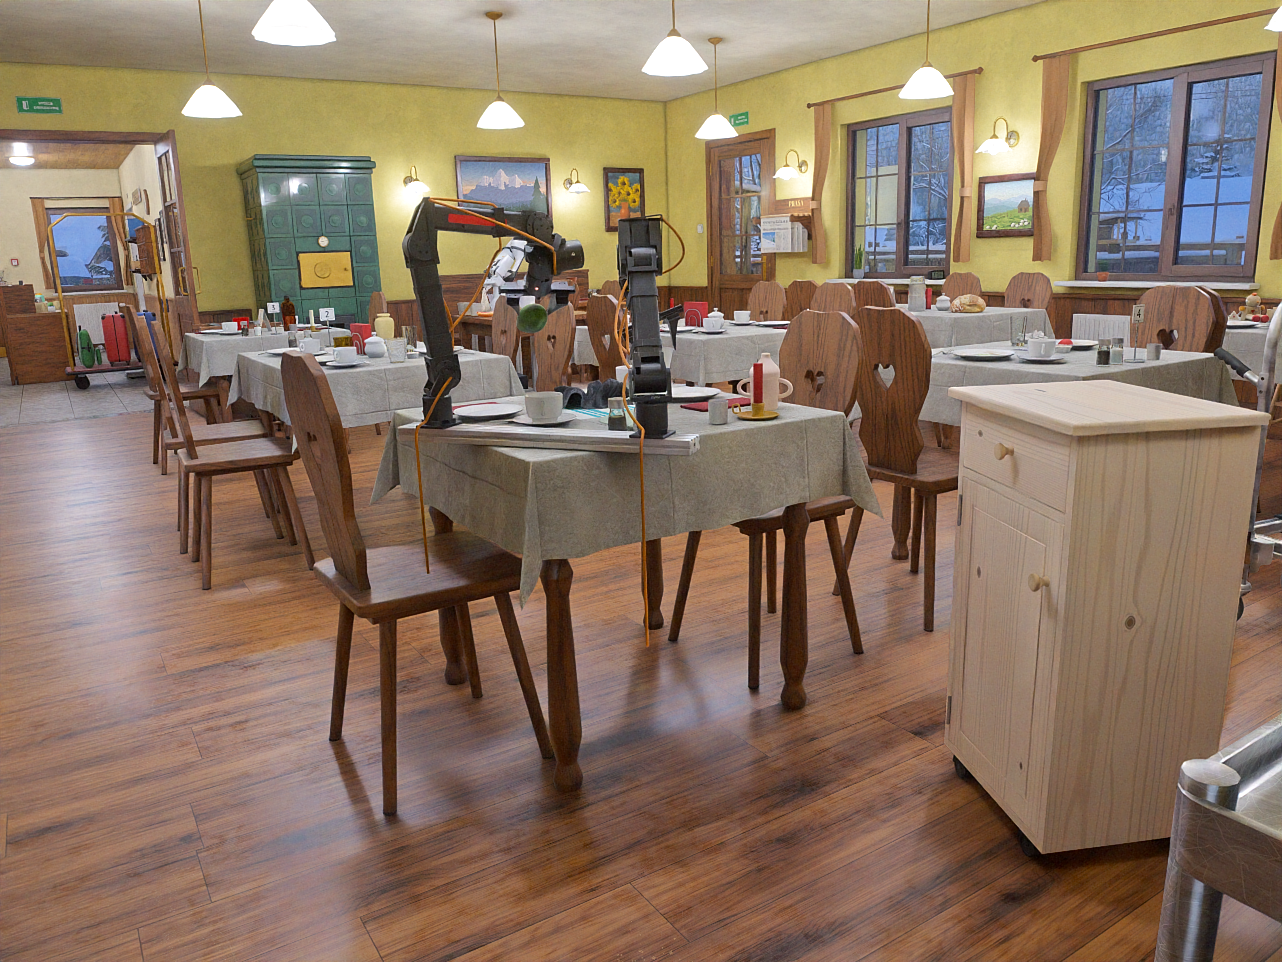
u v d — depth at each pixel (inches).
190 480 202.96
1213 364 120.48
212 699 98.71
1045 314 216.36
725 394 99.17
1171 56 216.39
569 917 64.33
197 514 143.21
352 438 246.17
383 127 327.48
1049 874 66.92
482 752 86.57
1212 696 64.35
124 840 74.27
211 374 203.92
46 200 534.34
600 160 375.25
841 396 101.09
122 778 83.53
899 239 296.76
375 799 79.35
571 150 367.67
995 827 72.70
